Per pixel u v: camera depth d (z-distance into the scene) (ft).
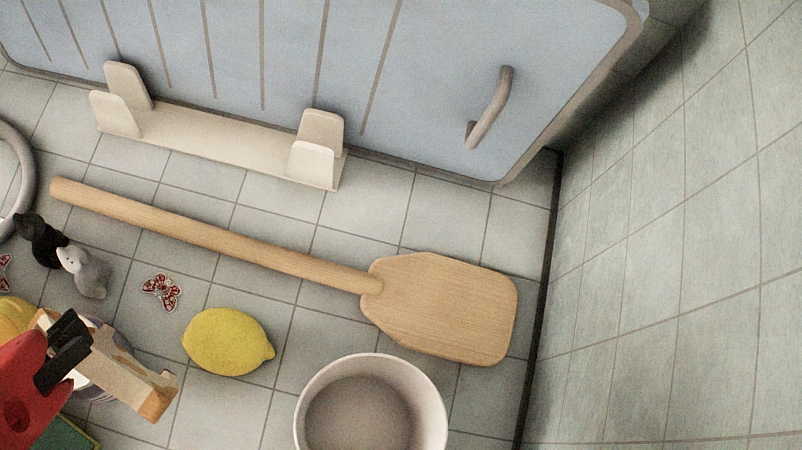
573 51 1.714
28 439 0.928
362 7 1.740
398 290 2.398
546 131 2.150
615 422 1.688
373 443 2.250
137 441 2.100
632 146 2.090
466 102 2.104
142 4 1.888
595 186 2.352
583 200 2.444
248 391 2.246
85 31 2.094
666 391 1.474
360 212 2.555
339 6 1.754
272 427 2.219
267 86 2.270
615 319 1.894
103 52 2.225
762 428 1.055
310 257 2.373
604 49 1.668
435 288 2.430
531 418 2.339
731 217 1.389
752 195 1.316
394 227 2.560
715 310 1.362
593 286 2.135
